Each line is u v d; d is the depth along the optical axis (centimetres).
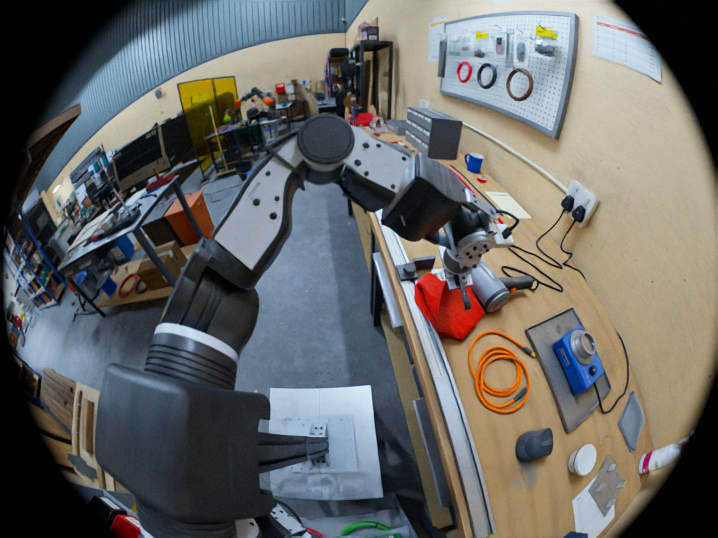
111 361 105.2
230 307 19.3
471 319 47.4
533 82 53.7
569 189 57.6
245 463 13.0
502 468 27.0
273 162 19.0
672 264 19.6
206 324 17.6
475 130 109.0
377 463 59.6
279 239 20.4
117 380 8.2
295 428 66.7
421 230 27.3
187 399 9.5
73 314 124.4
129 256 194.3
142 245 97.9
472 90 94.5
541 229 76.0
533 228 76.1
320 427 66.5
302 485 52.6
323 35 420.1
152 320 141.8
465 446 30.8
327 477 55.6
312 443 45.6
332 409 73.2
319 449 50.1
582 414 29.3
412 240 28.8
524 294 54.8
